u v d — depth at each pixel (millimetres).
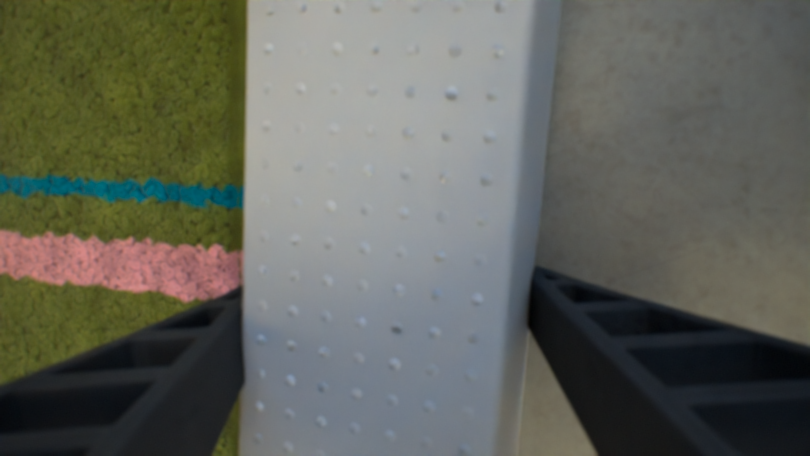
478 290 77
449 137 75
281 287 85
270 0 80
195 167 130
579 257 112
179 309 136
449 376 79
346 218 80
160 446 58
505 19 71
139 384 64
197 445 68
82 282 144
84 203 141
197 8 125
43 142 142
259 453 90
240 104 125
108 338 144
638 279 109
